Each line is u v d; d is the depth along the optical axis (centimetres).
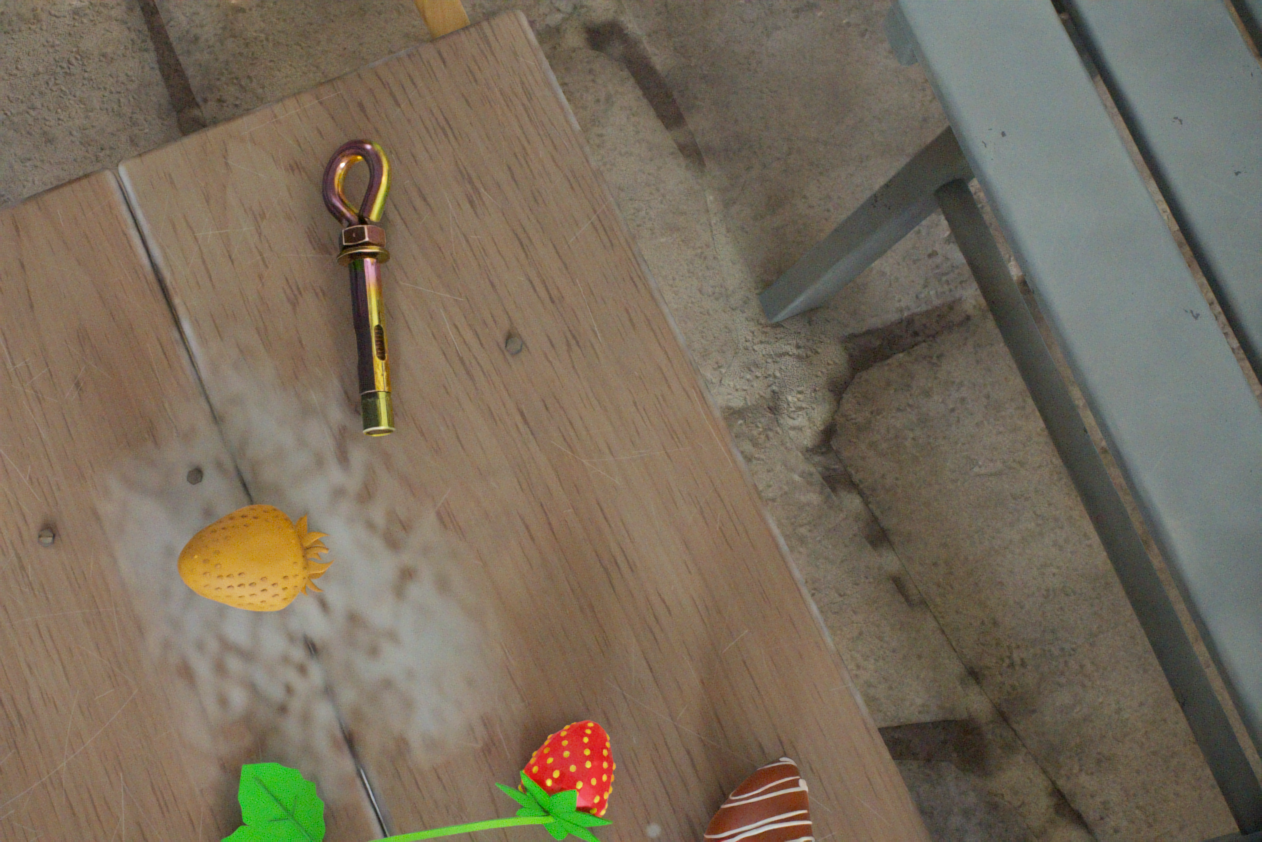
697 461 63.0
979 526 108.5
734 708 60.5
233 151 66.6
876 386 111.1
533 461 63.1
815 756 60.0
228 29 118.5
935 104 116.4
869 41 117.8
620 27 118.6
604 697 60.7
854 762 60.0
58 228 65.8
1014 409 110.6
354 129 66.8
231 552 59.1
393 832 59.6
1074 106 67.7
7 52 118.2
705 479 62.8
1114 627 106.6
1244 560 62.7
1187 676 89.8
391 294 64.9
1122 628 106.6
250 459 63.2
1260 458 63.7
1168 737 104.8
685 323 112.5
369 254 63.6
